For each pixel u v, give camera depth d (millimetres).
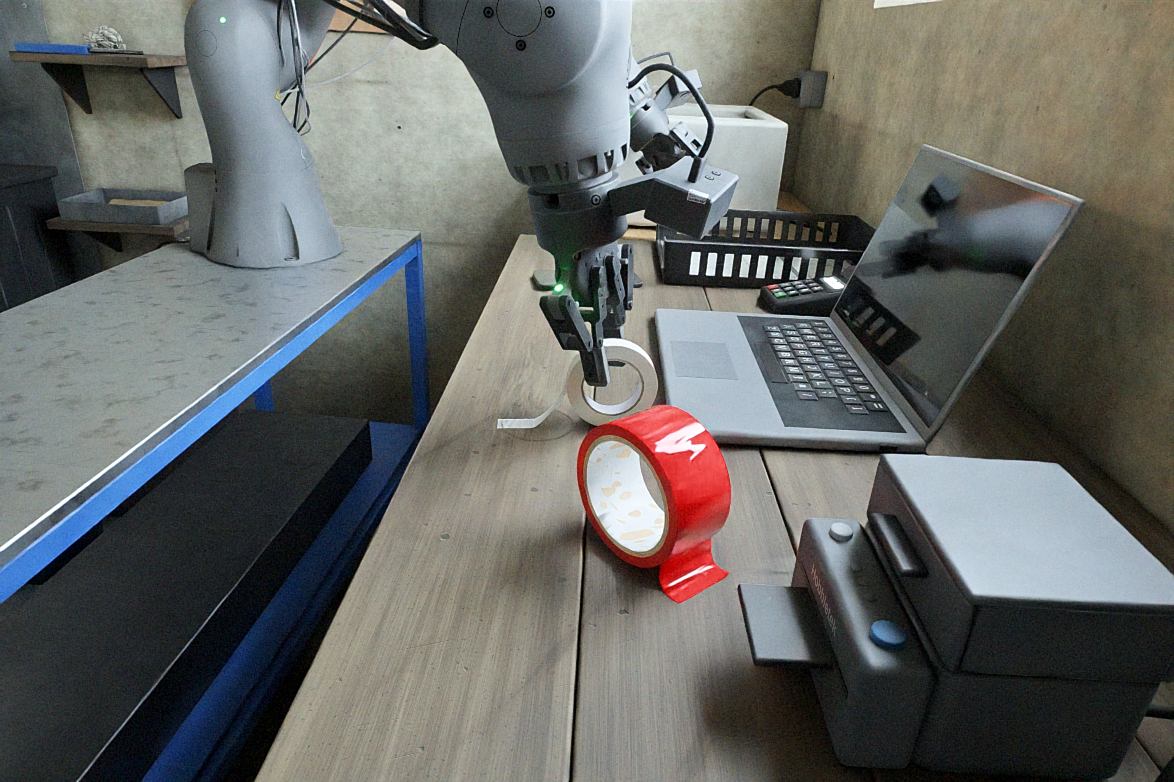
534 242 1296
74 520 694
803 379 770
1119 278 664
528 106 528
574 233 583
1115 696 345
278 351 1052
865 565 412
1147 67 643
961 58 990
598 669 429
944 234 749
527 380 781
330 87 1799
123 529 1239
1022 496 399
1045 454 685
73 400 854
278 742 377
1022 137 833
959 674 344
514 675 422
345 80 1792
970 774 377
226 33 1187
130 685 952
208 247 1387
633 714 402
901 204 865
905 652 354
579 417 711
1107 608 324
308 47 1302
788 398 730
